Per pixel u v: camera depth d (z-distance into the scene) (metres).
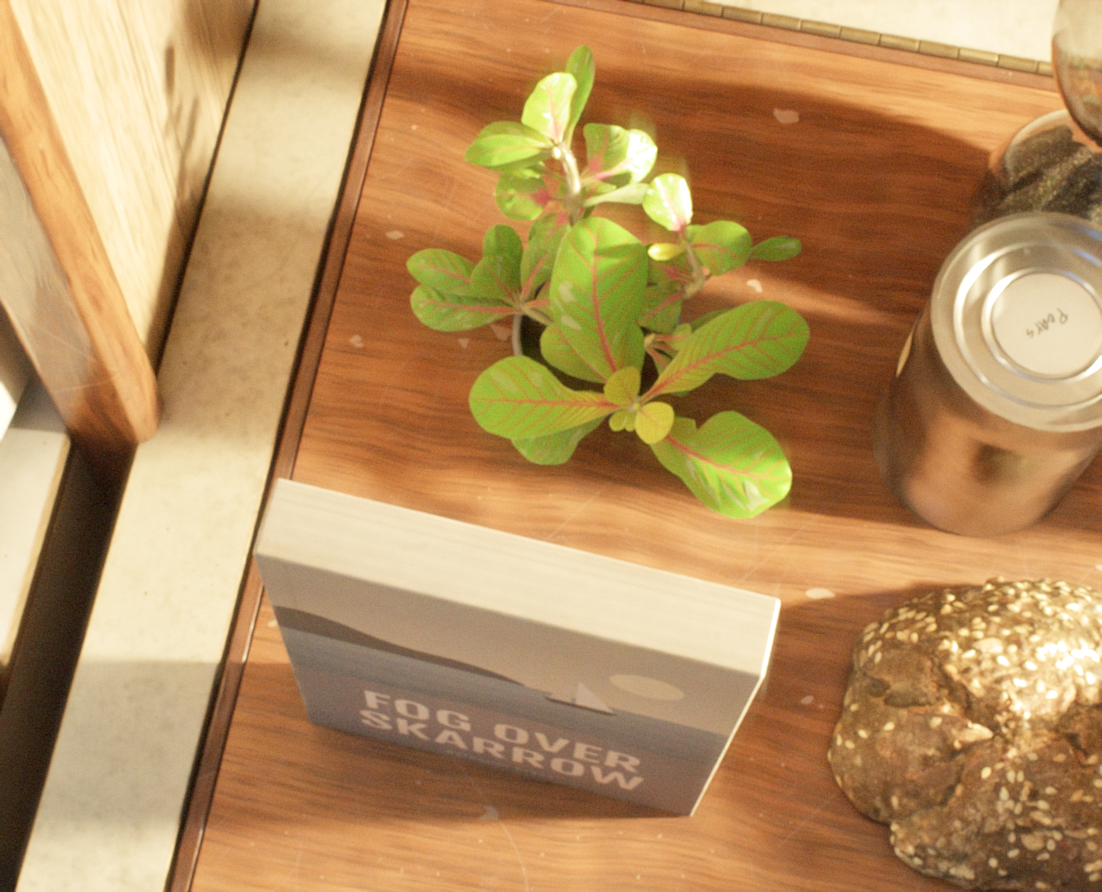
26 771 0.803
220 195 0.804
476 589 0.547
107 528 0.859
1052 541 0.767
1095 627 0.722
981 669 0.708
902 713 0.712
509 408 0.729
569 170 0.708
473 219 0.804
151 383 0.746
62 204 0.598
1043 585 0.737
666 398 0.782
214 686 0.741
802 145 0.820
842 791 0.733
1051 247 0.690
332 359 0.783
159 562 0.753
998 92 0.831
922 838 0.710
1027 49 0.838
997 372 0.674
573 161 0.705
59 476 0.771
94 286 0.648
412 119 0.818
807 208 0.811
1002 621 0.720
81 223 0.619
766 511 0.768
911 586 0.759
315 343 0.784
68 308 0.657
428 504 0.764
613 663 0.563
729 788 0.732
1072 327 0.680
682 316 0.793
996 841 0.707
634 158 0.717
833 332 0.793
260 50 0.827
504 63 0.828
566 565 0.551
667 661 0.549
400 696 0.661
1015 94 0.831
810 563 0.761
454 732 0.691
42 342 0.689
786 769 0.735
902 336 0.793
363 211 0.804
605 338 0.720
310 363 0.781
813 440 0.778
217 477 0.765
